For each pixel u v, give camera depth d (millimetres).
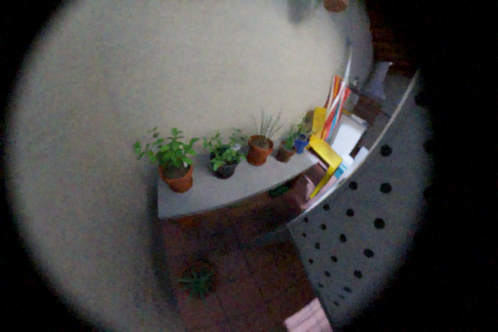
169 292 303
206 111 606
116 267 153
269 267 499
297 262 476
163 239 665
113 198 320
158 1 146
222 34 341
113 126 403
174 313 188
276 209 899
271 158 778
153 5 153
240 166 714
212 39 351
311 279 72
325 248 79
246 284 415
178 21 246
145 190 687
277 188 1039
